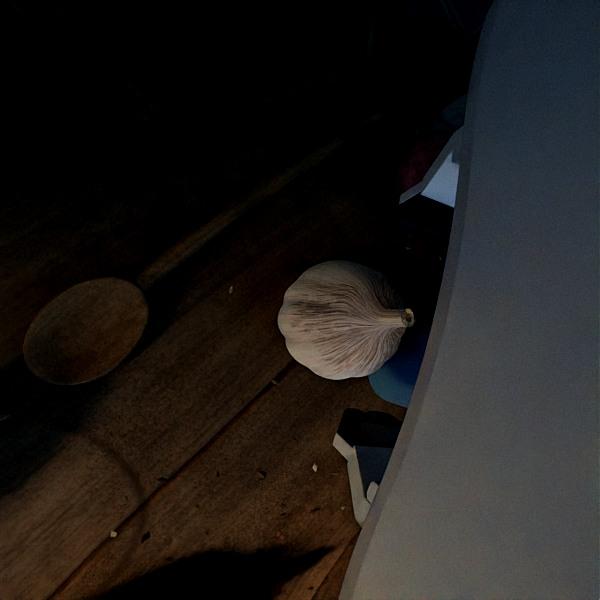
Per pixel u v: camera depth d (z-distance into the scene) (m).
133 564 0.110
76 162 0.112
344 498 0.167
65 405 0.105
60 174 0.108
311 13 1.279
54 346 0.100
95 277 0.107
